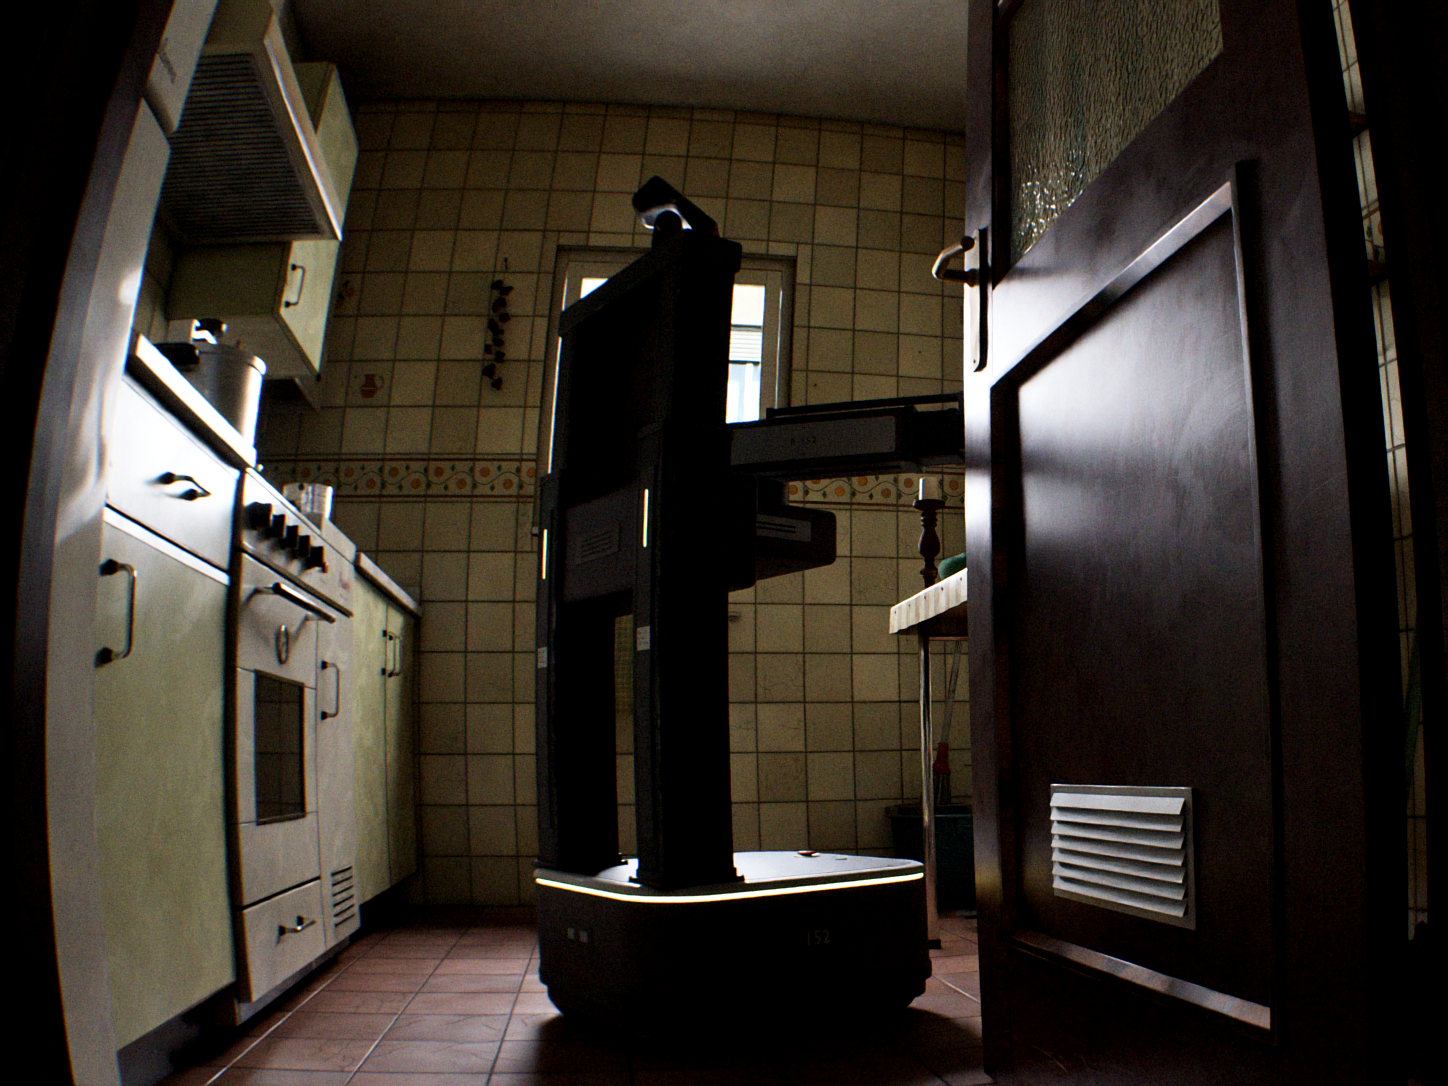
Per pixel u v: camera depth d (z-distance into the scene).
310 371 2.549
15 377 0.377
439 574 3.129
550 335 3.344
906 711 3.682
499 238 3.253
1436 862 0.748
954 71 3.484
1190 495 0.995
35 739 0.419
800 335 3.638
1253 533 0.902
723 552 1.621
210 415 1.190
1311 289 0.803
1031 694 1.339
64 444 0.442
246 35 1.399
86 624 0.840
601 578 1.691
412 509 3.104
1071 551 1.233
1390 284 0.786
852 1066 1.532
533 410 3.277
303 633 1.769
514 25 2.861
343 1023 1.546
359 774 2.290
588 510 1.734
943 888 3.272
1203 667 0.975
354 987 1.824
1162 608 1.043
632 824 3.311
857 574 3.655
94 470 0.840
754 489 1.671
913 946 1.837
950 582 2.222
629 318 1.829
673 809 1.549
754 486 1.671
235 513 1.393
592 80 3.256
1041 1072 1.285
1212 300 0.956
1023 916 1.365
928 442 1.882
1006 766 1.397
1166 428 1.035
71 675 0.805
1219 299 0.946
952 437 1.878
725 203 3.563
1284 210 0.831
